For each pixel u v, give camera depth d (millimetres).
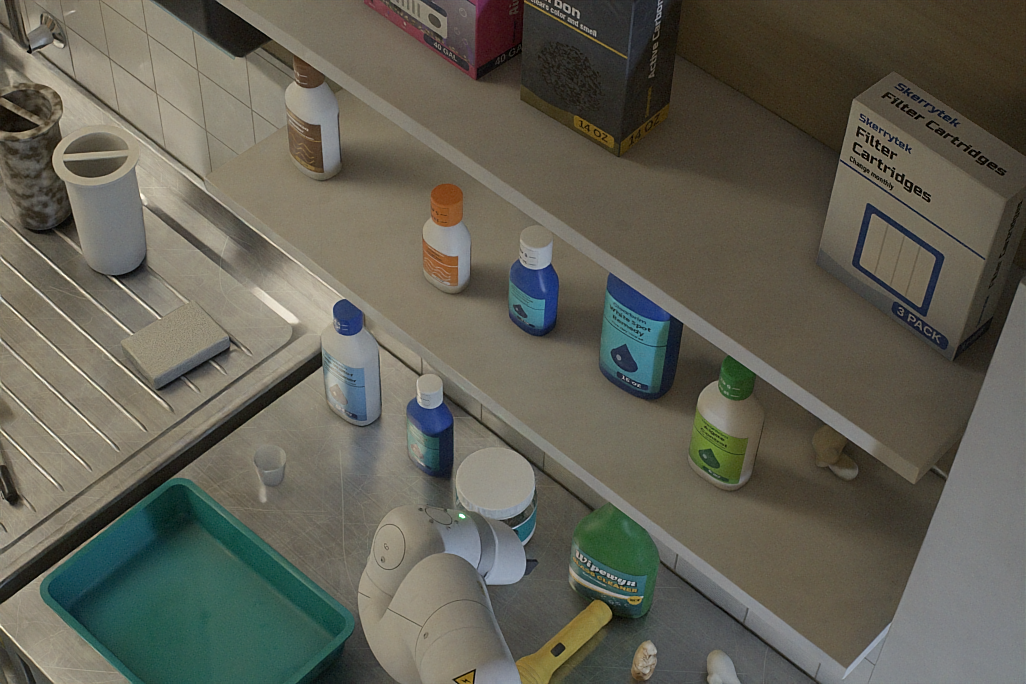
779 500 1607
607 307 1625
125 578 2064
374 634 1564
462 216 1706
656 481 1619
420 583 1525
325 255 1796
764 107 1519
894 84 1270
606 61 1404
